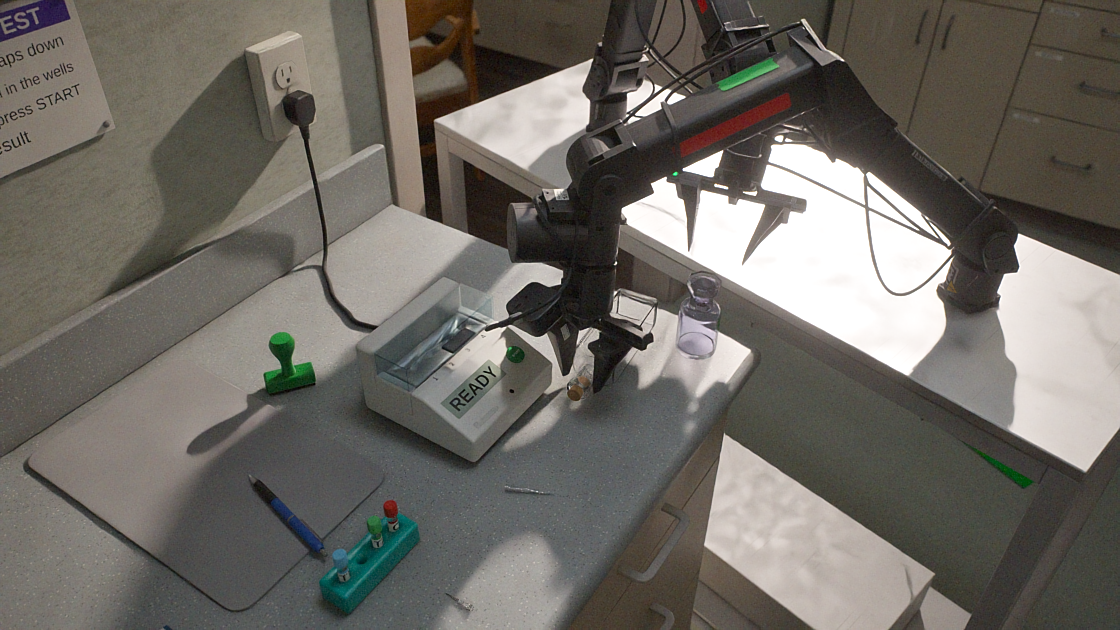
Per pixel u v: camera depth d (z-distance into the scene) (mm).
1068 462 892
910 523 1999
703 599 1588
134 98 945
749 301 1125
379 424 982
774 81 841
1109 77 2571
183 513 880
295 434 965
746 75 864
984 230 1000
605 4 3410
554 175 1335
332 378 1040
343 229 1269
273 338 984
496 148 1400
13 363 912
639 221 1237
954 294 1085
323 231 1214
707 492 1215
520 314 856
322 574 829
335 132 1215
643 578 962
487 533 867
